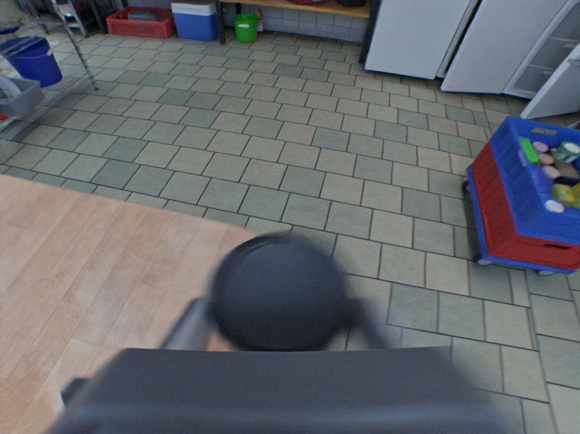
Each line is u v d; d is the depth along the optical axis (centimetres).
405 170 174.1
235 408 6.3
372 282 131.5
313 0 221.4
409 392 6.7
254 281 13.2
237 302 12.9
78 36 273.3
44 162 167.2
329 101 212.8
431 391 6.7
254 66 240.0
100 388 6.7
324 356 8.1
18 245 41.1
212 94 212.8
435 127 201.5
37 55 171.4
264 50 259.1
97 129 186.3
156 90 214.7
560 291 130.8
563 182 121.9
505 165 124.4
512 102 230.6
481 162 146.6
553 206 101.8
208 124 191.7
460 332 118.7
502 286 131.8
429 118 207.6
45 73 181.5
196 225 44.8
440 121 206.3
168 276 39.7
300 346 12.1
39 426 28.5
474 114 215.2
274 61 246.6
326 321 12.6
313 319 12.7
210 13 245.9
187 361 7.8
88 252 41.2
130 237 43.0
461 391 6.6
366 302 13.9
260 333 12.4
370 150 183.0
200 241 43.2
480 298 128.2
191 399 6.5
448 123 205.5
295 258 13.6
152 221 44.9
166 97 209.3
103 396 6.4
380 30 209.4
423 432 5.8
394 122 201.8
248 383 7.1
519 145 115.4
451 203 160.7
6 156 169.4
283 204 155.3
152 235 43.4
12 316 35.0
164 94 211.6
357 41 279.2
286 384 7.1
